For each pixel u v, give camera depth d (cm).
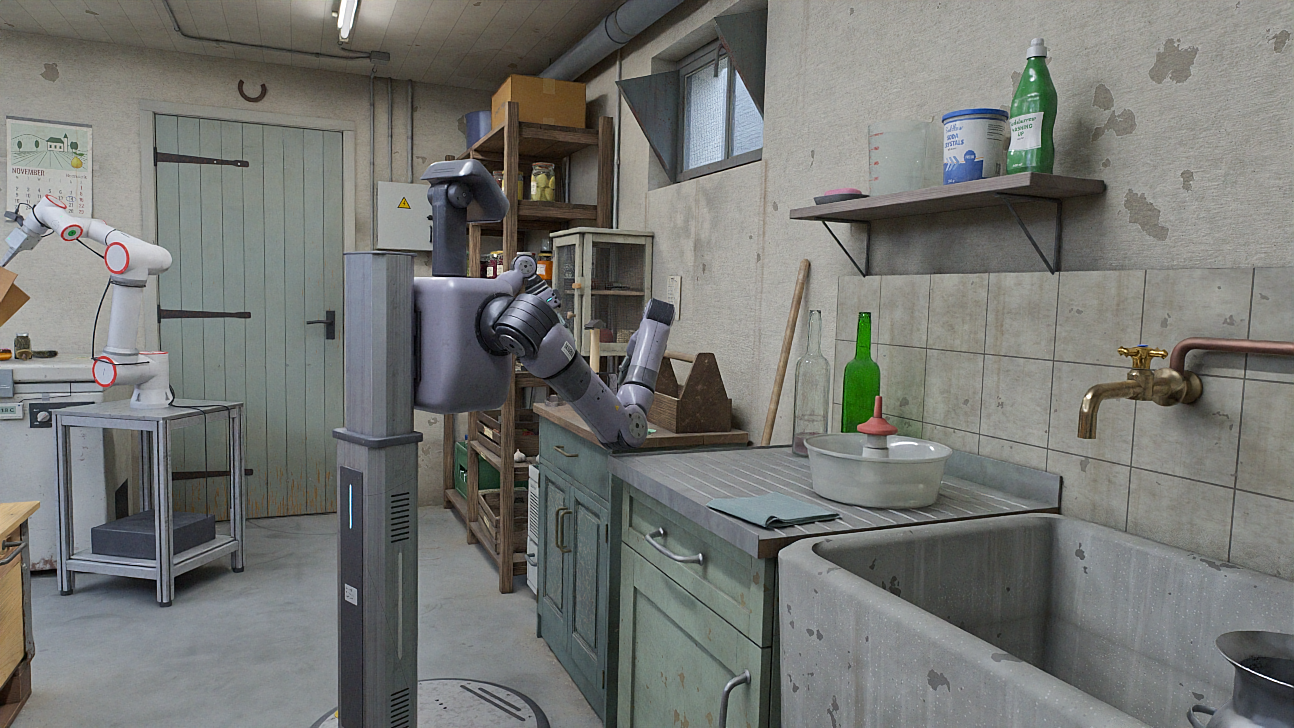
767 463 165.5
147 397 313.4
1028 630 128.7
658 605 152.4
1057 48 138.3
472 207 171.3
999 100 149.9
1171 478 119.7
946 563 121.2
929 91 166.4
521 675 254.5
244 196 402.5
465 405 159.5
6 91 361.5
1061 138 137.8
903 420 172.4
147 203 385.1
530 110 325.0
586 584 234.7
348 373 157.2
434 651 269.8
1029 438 142.8
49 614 291.5
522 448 344.6
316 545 377.7
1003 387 148.0
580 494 238.1
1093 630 123.1
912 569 118.6
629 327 293.8
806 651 104.8
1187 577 110.5
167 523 298.9
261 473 416.3
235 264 403.5
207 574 336.1
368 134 422.7
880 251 180.5
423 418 446.5
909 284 170.4
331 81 413.6
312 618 294.1
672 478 150.2
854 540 115.4
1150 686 114.8
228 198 399.8
